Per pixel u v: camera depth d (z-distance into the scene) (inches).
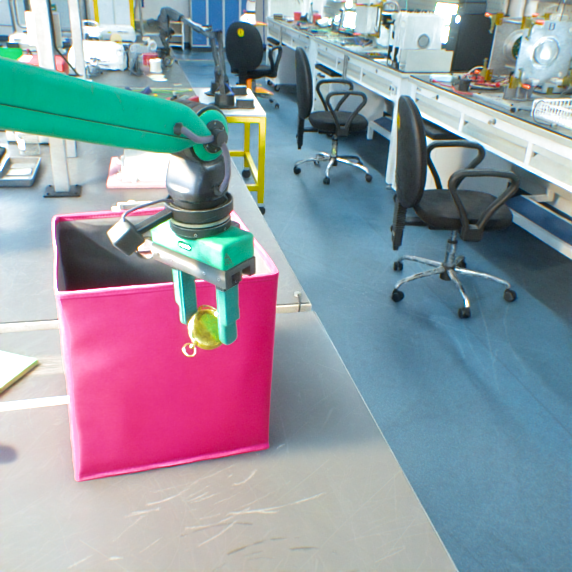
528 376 107.34
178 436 35.35
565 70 137.11
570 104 141.56
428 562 31.00
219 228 25.81
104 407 33.15
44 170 84.50
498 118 134.46
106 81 147.13
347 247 154.01
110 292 30.56
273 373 44.50
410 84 183.97
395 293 128.58
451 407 98.65
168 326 32.27
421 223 126.73
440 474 85.47
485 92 154.32
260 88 347.06
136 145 21.34
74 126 19.37
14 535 31.51
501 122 134.60
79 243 40.10
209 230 25.59
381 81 196.26
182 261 26.95
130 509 33.11
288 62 336.66
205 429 35.67
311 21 319.85
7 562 30.17
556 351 114.93
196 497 33.97
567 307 130.42
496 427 94.88
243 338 33.75
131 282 42.17
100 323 31.08
